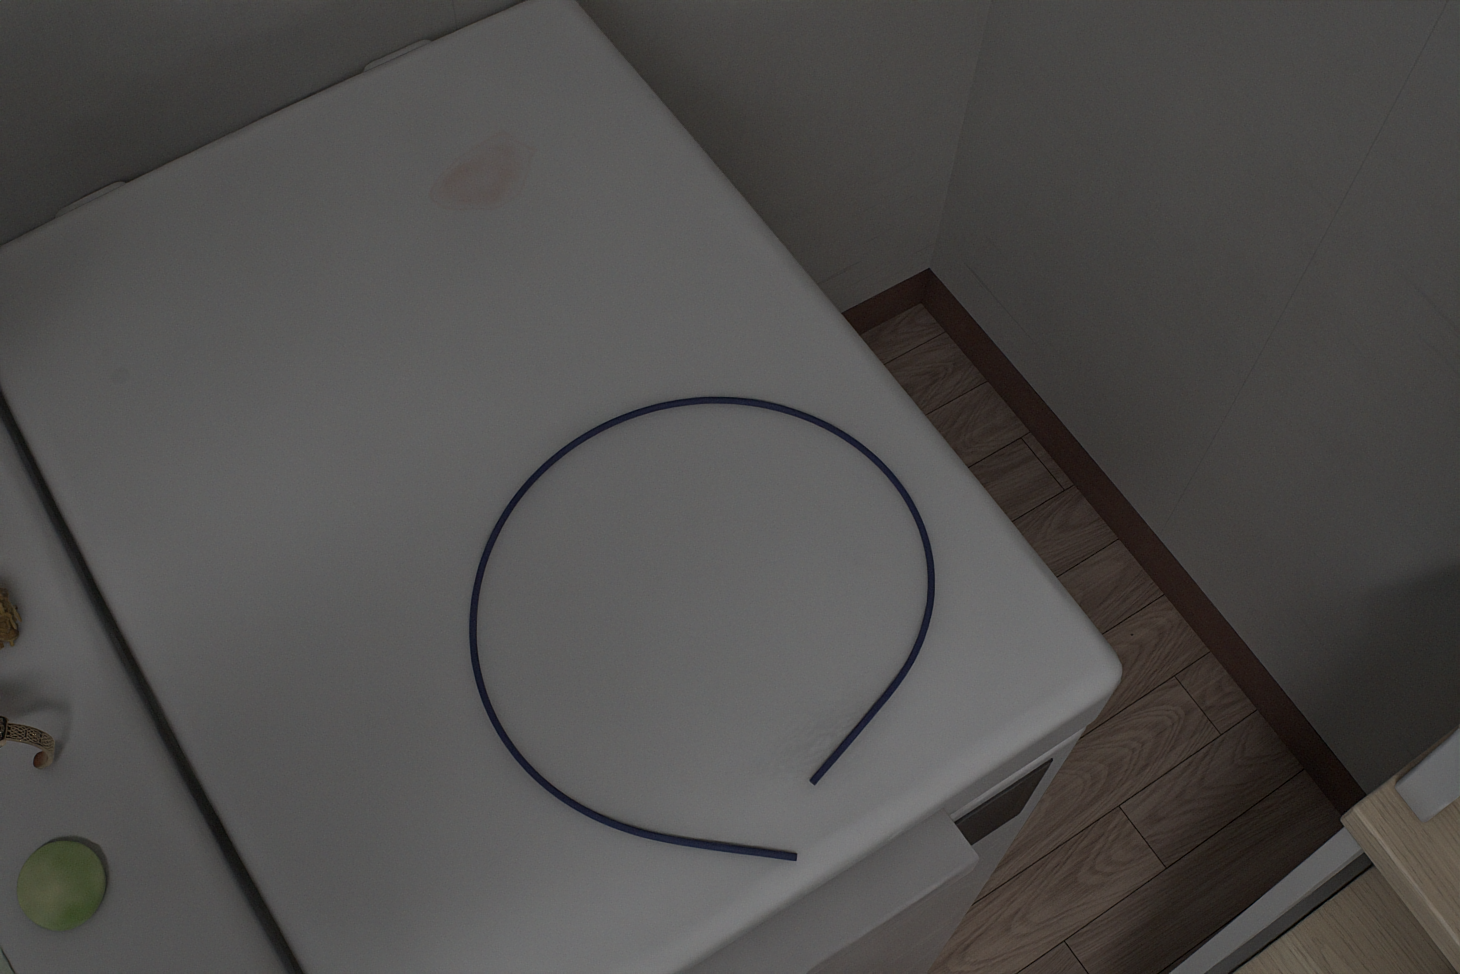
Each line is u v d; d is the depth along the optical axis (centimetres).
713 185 103.0
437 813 84.5
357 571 90.3
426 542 91.3
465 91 105.8
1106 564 200.3
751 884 83.6
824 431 95.4
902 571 91.7
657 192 102.6
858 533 92.6
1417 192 129.0
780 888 84.0
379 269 99.3
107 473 92.4
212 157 102.8
